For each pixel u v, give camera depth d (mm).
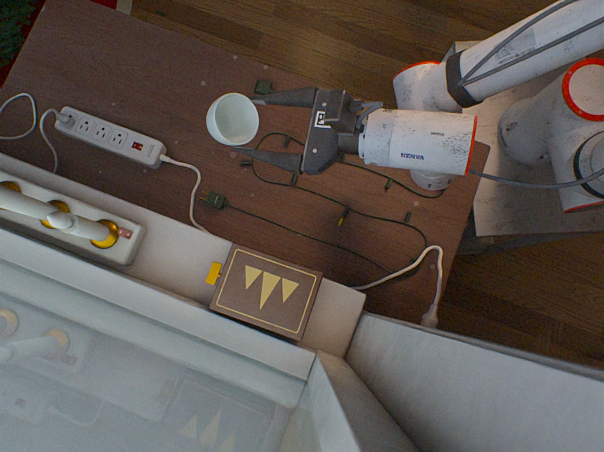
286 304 585
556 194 971
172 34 949
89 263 606
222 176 903
